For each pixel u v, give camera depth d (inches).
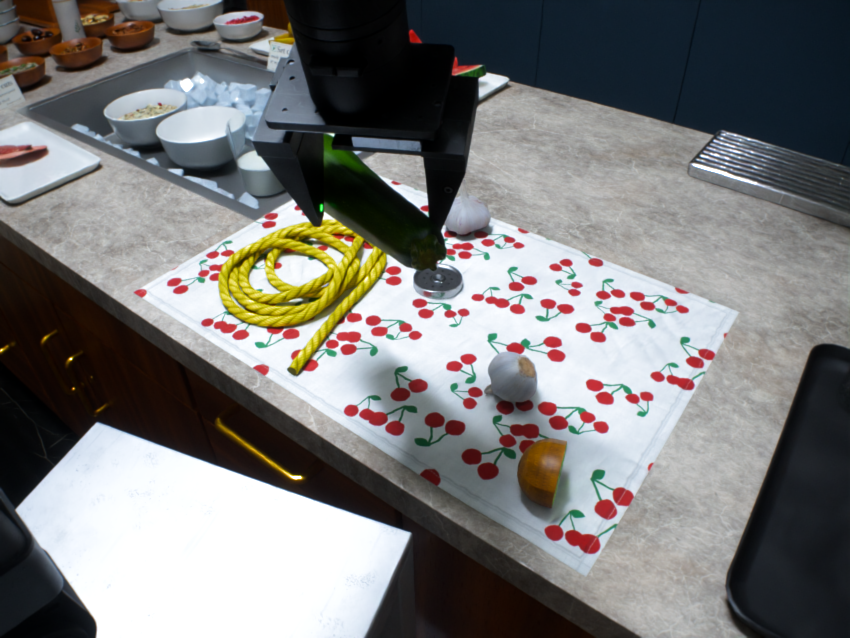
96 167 40.17
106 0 76.85
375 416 23.92
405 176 38.27
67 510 20.19
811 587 18.23
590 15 97.88
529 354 26.37
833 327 27.49
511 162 39.57
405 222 16.08
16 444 67.74
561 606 19.26
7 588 10.84
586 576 18.97
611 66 100.38
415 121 13.92
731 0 84.22
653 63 95.95
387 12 12.09
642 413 23.84
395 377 25.45
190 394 34.10
